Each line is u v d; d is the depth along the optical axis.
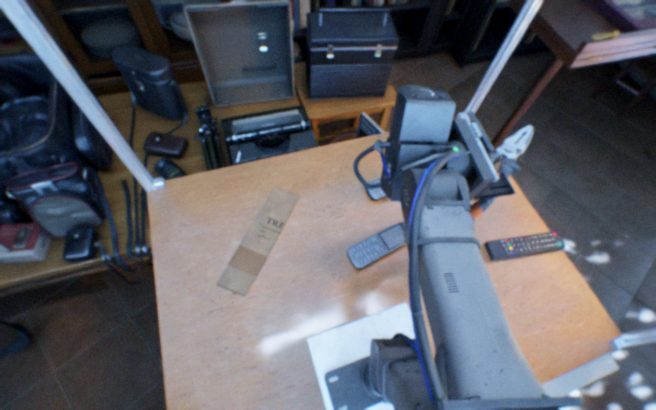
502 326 0.245
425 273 0.291
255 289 0.667
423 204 0.321
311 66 1.318
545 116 2.264
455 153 0.361
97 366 1.320
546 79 1.229
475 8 2.165
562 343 0.667
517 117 1.399
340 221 0.759
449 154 0.356
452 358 0.234
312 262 0.706
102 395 1.275
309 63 1.326
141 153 1.257
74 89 0.508
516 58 2.558
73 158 1.064
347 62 1.330
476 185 0.429
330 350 0.611
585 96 2.406
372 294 0.683
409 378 0.386
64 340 1.355
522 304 0.700
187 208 0.742
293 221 0.749
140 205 1.152
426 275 0.289
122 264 1.087
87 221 1.063
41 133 0.999
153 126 1.325
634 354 1.527
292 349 0.619
